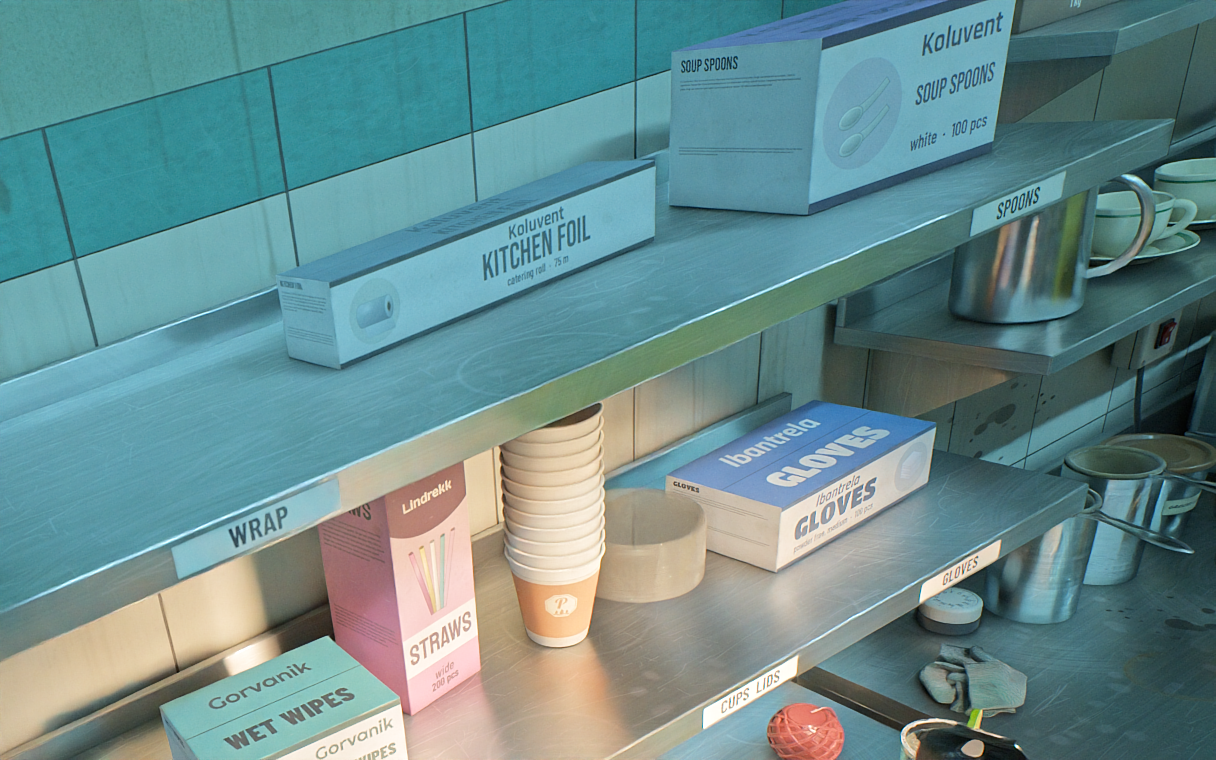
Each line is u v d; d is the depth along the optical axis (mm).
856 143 778
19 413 792
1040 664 1281
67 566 538
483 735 830
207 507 564
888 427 985
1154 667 1235
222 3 764
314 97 821
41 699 912
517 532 865
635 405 1104
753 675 821
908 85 774
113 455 669
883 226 726
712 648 861
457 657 882
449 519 822
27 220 759
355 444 594
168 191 797
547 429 796
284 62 800
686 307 671
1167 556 1406
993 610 1381
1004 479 984
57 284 786
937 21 760
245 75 791
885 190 803
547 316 718
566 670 879
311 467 579
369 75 835
